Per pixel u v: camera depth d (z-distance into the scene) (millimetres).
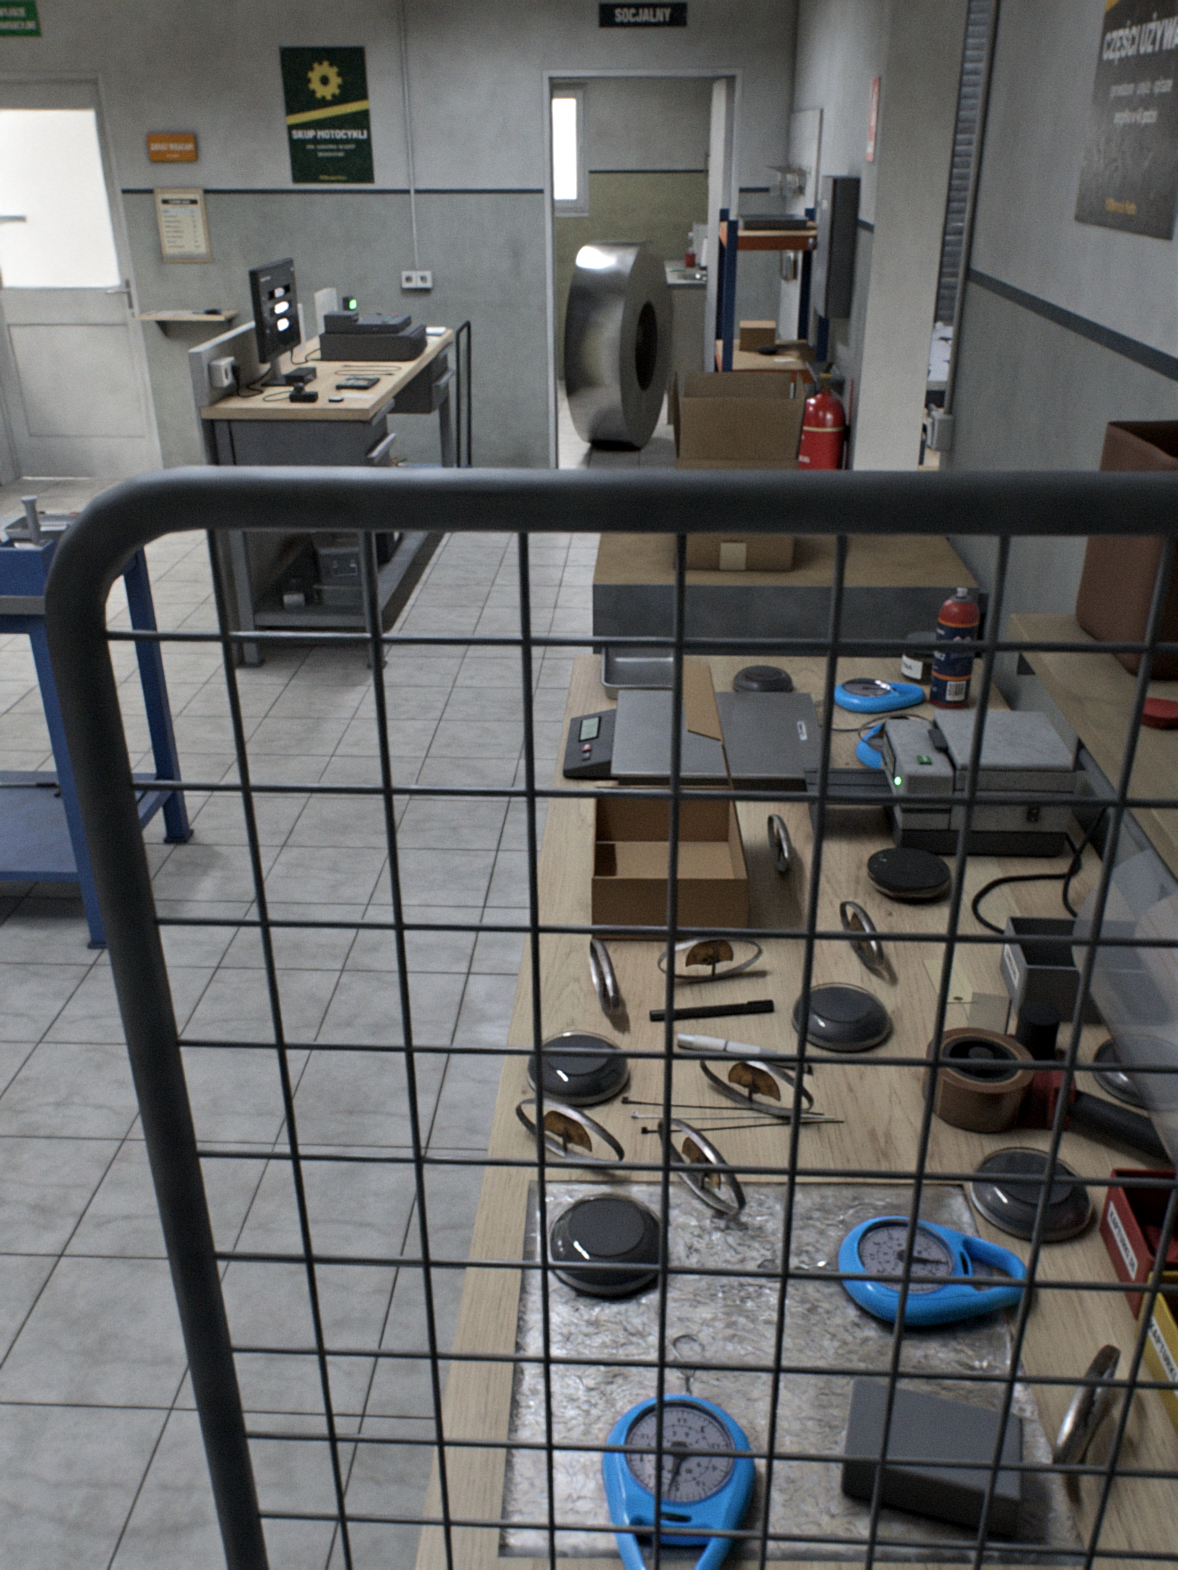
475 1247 1157
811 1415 1005
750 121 6528
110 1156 2571
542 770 4120
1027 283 2247
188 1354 628
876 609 2467
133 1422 2042
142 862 516
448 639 469
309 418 4498
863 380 4112
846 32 4604
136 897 517
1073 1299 1104
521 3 6358
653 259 8078
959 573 2518
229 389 4711
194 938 3267
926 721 1873
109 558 456
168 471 448
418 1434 2018
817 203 5370
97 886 515
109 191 6967
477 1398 1020
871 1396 970
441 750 4259
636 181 10037
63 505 7119
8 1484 1951
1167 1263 1050
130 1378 2113
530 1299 1106
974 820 1750
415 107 6576
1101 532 435
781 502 434
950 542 2798
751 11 6325
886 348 4067
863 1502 942
